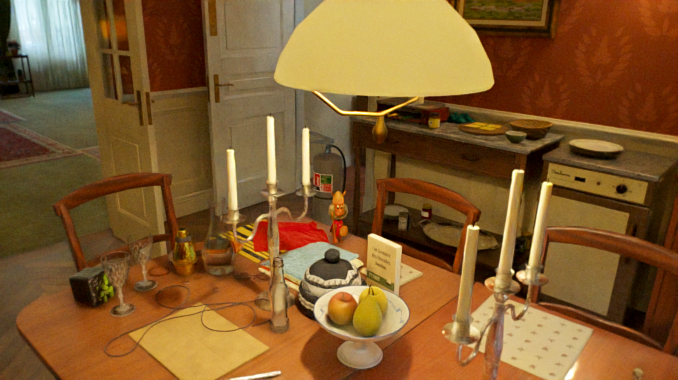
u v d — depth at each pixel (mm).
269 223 1352
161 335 1270
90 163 5336
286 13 4028
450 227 3365
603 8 2603
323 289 1336
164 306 1400
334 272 1347
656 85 2525
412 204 3738
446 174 3480
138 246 1953
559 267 2606
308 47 847
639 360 1214
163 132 3733
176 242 1543
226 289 1497
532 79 2934
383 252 1402
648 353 1240
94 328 1300
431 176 3567
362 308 1113
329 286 1333
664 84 2501
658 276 2265
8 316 2651
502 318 900
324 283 1334
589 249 2481
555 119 2892
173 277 1558
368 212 3603
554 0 2714
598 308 2518
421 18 819
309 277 1364
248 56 3857
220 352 1211
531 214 3133
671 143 2522
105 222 3857
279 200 4379
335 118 5092
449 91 807
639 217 2296
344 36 812
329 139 3409
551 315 1392
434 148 2934
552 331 1322
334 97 5008
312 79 827
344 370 1165
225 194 4007
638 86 2580
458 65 817
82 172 5035
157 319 1344
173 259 1556
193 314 1357
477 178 3327
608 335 1309
